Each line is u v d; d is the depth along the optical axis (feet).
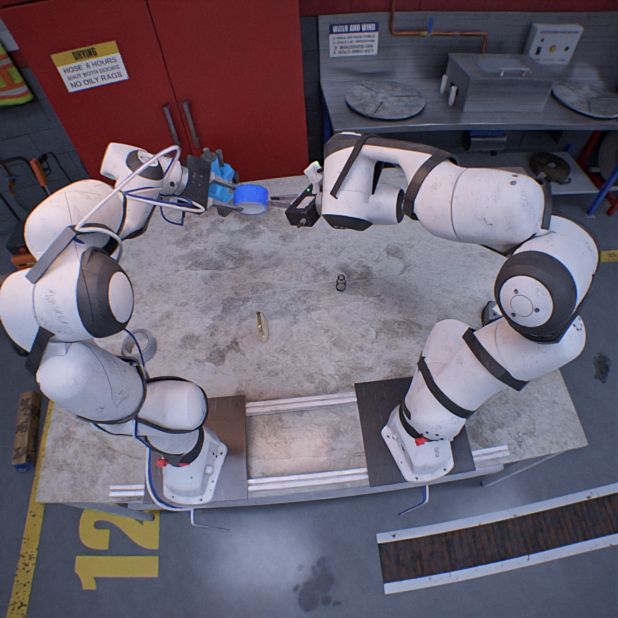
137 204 2.491
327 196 2.295
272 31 4.583
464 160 8.708
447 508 5.412
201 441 2.988
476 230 1.616
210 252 4.793
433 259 4.531
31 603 4.871
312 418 3.586
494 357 1.850
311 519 5.472
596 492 5.274
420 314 4.127
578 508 5.189
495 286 1.513
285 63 4.988
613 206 8.314
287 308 4.267
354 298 4.288
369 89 6.936
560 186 8.127
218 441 3.294
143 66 4.739
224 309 4.310
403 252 4.612
